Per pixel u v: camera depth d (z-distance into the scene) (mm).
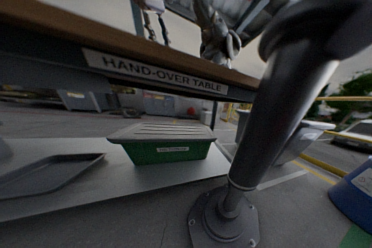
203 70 224
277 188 771
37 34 149
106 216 449
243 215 458
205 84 278
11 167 417
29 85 256
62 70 331
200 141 547
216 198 522
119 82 632
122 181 429
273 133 194
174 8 2562
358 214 569
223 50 335
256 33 2939
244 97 350
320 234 503
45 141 627
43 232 375
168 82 243
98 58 183
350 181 654
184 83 257
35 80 267
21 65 244
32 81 262
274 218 547
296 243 454
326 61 135
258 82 295
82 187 379
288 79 151
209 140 559
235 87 317
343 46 116
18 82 239
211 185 707
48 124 1292
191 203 562
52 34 151
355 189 603
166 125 710
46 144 599
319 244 462
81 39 153
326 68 141
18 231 369
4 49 146
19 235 360
